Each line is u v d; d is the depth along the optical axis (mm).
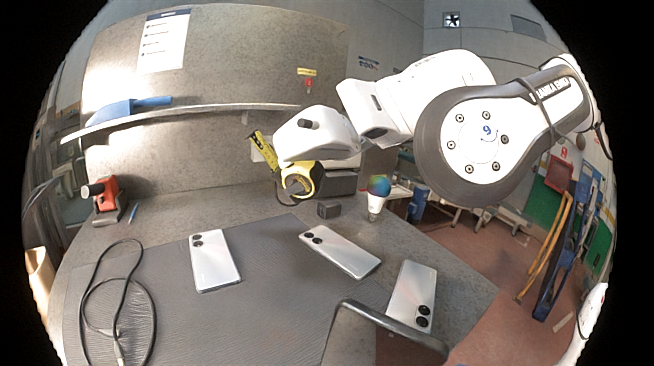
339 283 341
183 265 327
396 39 3923
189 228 435
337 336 129
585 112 51
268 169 726
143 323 205
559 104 73
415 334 94
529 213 2971
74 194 781
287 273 351
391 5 3357
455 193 142
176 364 172
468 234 2260
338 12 3086
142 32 299
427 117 142
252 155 646
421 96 199
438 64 176
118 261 290
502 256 1852
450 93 128
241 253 383
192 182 612
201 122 545
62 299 146
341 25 575
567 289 1167
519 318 1057
